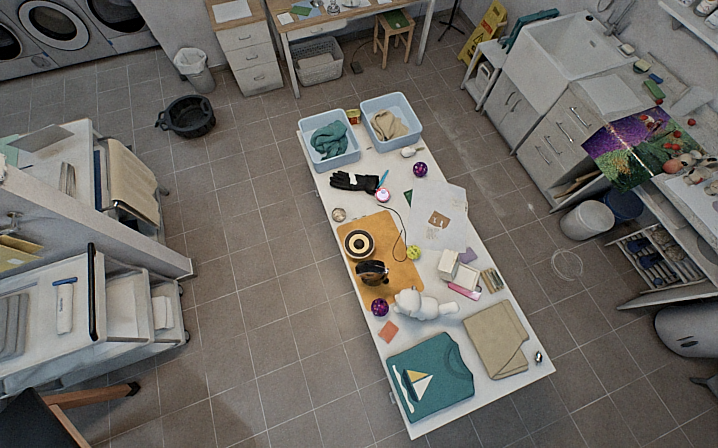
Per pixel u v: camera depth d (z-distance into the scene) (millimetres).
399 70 3299
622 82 2000
